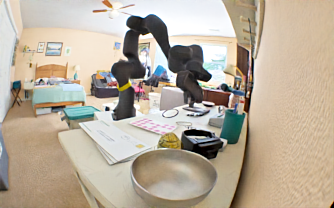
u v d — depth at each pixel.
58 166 0.906
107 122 0.454
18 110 1.638
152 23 0.695
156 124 0.513
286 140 0.081
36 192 0.396
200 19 2.782
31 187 0.397
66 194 0.615
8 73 1.269
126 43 0.837
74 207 0.523
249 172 0.209
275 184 0.061
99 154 0.268
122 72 0.816
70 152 0.238
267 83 0.271
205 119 0.653
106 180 0.192
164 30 0.708
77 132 0.343
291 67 0.089
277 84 0.163
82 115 1.464
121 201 0.150
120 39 5.427
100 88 4.281
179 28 3.745
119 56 5.627
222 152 0.333
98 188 0.165
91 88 4.734
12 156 0.497
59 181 0.717
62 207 0.450
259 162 0.165
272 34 0.172
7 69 1.154
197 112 0.760
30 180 0.462
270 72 0.233
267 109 0.231
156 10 2.622
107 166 0.234
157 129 0.465
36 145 1.015
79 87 2.611
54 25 2.635
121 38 5.455
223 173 0.237
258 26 0.305
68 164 1.014
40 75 2.864
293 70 0.083
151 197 0.117
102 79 4.729
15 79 1.935
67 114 1.372
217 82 4.032
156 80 4.064
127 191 0.177
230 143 0.380
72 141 0.287
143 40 5.540
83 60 4.286
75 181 0.824
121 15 2.932
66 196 0.592
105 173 0.210
